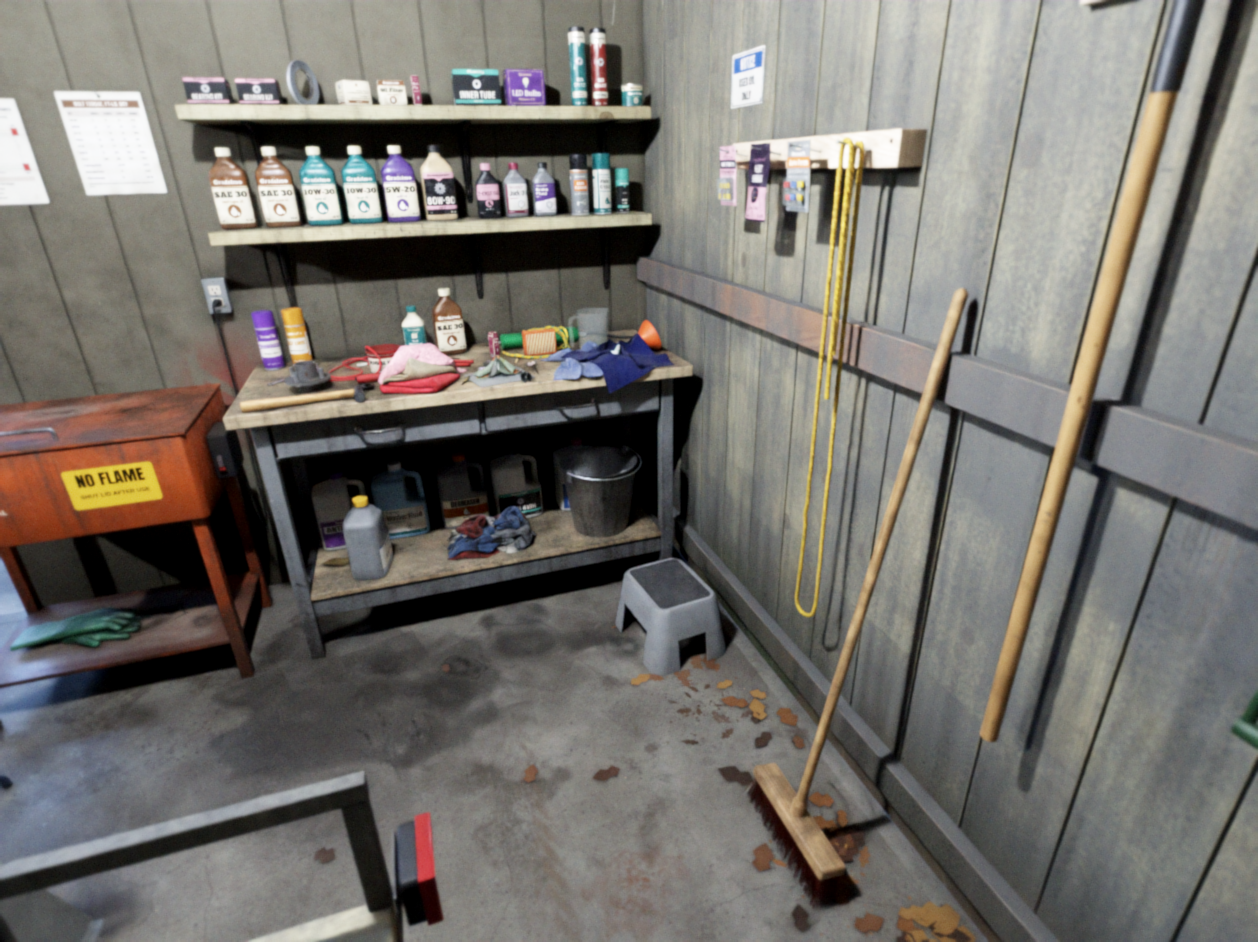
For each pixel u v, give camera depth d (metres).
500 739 1.985
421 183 2.386
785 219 1.740
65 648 2.167
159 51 2.032
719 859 1.627
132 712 2.117
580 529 2.578
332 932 1.007
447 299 2.425
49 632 2.174
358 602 2.311
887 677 1.618
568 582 2.734
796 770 1.861
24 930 1.014
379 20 2.173
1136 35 0.891
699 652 2.322
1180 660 0.958
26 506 1.836
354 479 2.504
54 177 2.065
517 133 2.423
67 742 2.010
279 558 2.736
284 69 2.143
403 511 2.548
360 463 2.690
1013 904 1.304
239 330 2.379
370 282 2.454
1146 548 0.980
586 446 2.746
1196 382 0.885
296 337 2.339
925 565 1.433
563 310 2.717
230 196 2.100
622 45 2.424
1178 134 0.862
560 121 2.351
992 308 1.173
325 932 1.007
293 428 2.019
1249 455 0.808
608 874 1.598
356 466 2.689
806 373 1.754
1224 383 0.855
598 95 2.331
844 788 1.804
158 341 2.313
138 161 2.111
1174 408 0.916
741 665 2.257
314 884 1.591
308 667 2.294
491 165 2.436
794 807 1.597
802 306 1.682
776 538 2.043
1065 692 1.149
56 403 2.147
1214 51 0.813
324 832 1.716
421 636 2.434
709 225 2.156
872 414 1.525
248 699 2.159
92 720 2.090
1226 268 0.834
